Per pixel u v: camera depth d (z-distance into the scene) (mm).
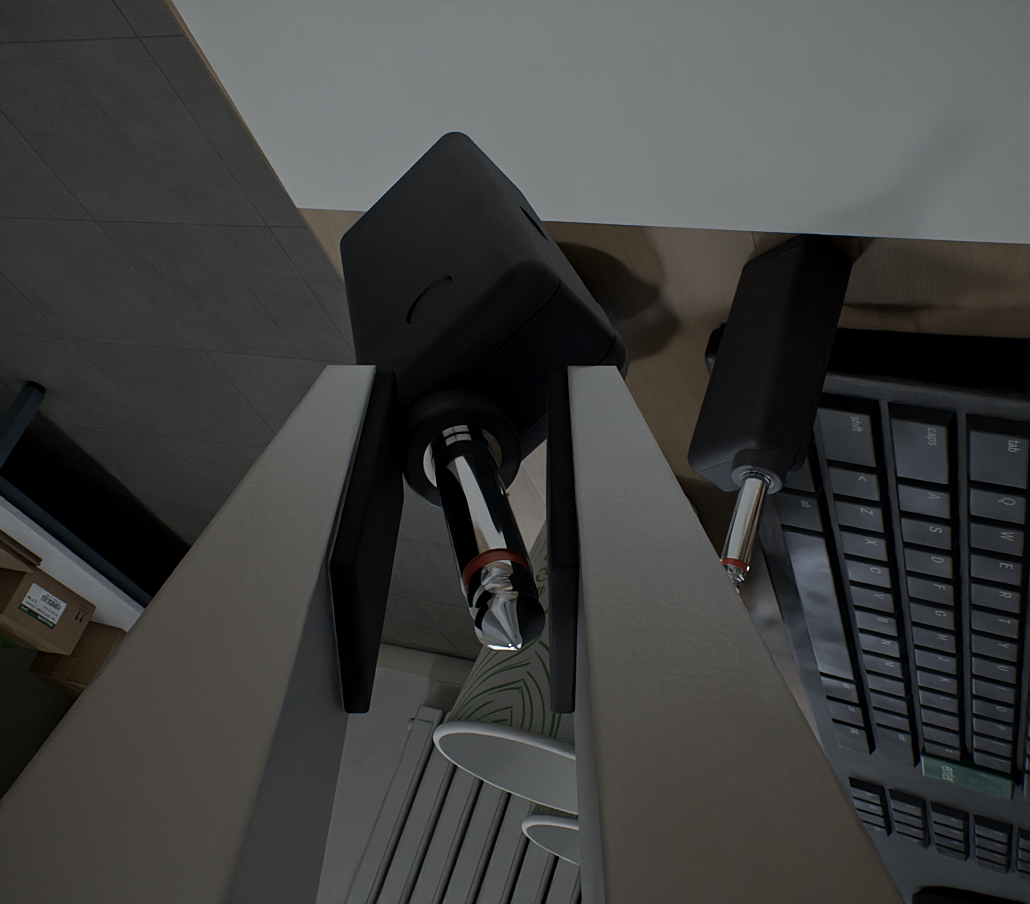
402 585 2823
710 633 78
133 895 59
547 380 114
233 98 288
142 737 69
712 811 64
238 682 74
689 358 356
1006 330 302
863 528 368
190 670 75
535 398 123
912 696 477
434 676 3164
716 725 70
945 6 207
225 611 80
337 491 94
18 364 2413
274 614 80
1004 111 222
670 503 92
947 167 237
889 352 312
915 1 208
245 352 2057
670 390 374
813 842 62
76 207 1824
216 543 87
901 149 237
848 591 419
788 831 63
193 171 1645
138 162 1669
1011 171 233
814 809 64
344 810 3041
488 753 430
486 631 94
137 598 2802
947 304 300
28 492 3112
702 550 87
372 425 106
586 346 121
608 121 255
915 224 253
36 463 2897
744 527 259
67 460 2810
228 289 1891
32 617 2719
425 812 2849
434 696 3145
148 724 70
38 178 1788
